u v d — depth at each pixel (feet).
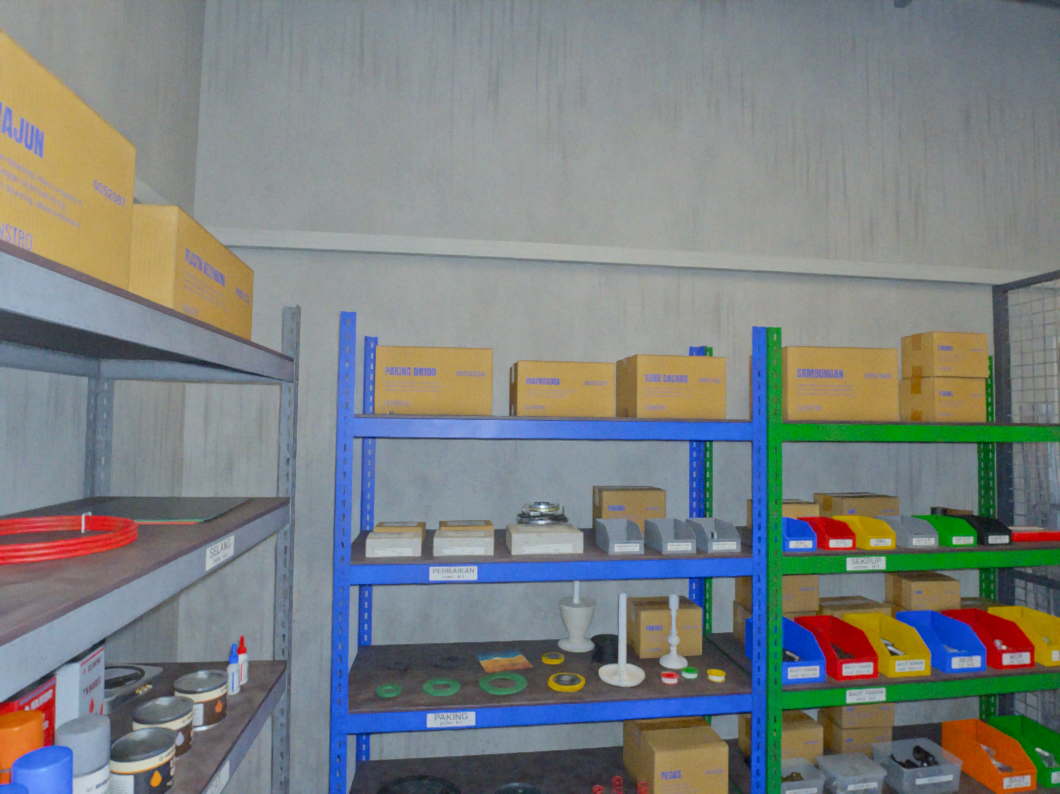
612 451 7.482
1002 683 6.231
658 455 7.558
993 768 6.339
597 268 7.558
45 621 1.988
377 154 7.257
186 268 3.473
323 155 7.171
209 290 3.851
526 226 7.461
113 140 2.838
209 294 3.853
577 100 7.621
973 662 6.291
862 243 8.066
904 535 6.316
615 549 5.838
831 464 7.865
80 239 2.608
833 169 8.058
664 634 6.696
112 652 5.381
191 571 3.147
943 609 7.240
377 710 5.387
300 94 7.165
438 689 5.811
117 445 5.439
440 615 7.119
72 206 2.545
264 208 7.053
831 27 8.153
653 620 6.683
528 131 7.518
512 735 7.168
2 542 3.089
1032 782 6.333
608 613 7.387
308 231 7.109
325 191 7.156
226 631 6.794
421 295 7.253
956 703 7.963
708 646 7.033
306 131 7.156
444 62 7.415
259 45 7.125
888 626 6.850
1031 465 7.737
